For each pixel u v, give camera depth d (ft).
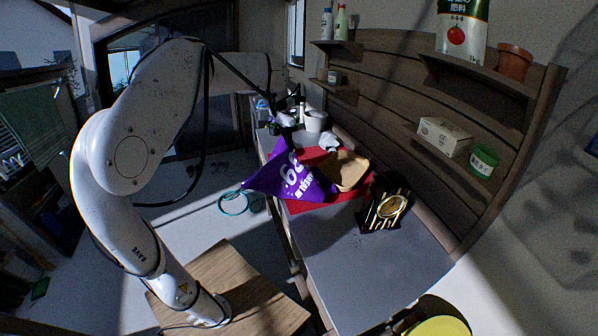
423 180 2.001
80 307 1.437
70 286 1.662
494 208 1.037
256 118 5.574
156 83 0.404
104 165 0.300
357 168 2.909
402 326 1.956
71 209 3.295
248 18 5.432
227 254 2.026
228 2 4.671
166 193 5.876
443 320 1.237
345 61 3.019
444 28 0.945
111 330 1.505
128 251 0.519
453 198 1.580
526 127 0.630
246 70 0.974
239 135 8.202
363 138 3.088
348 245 1.826
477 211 1.269
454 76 1.273
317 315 2.665
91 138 0.275
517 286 0.674
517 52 0.428
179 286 0.808
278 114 1.773
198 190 6.154
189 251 4.163
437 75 1.434
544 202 0.570
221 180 6.668
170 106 0.478
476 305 1.112
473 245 1.368
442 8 0.858
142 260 0.590
